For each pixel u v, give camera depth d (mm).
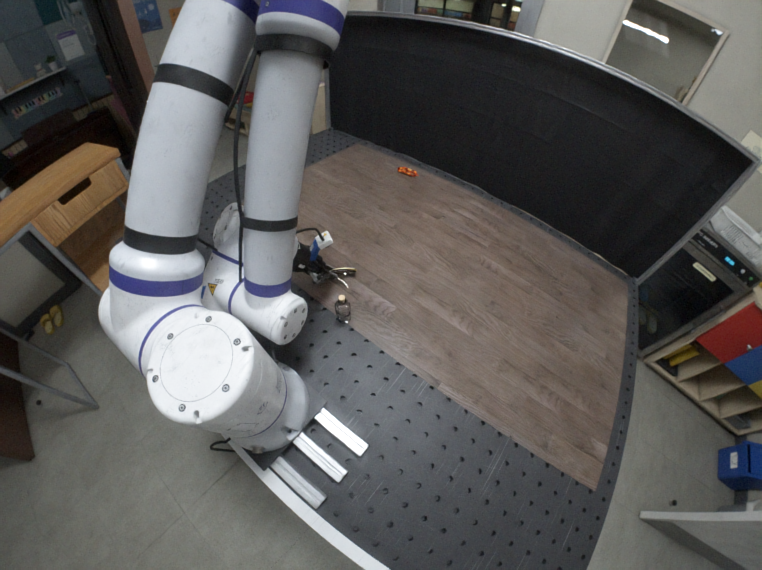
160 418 1042
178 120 252
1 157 1017
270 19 207
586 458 501
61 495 672
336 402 566
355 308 716
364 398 577
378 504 445
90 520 659
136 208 272
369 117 1245
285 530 853
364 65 1039
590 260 935
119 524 697
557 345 691
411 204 1018
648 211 722
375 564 374
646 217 738
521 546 392
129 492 799
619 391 609
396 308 727
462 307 746
